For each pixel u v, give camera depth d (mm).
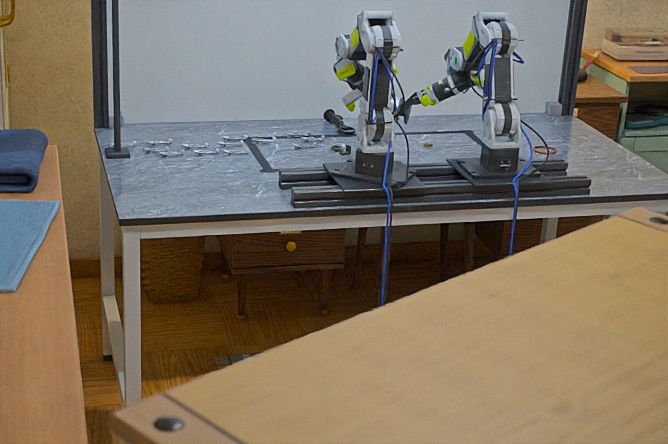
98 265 4079
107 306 3379
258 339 3712
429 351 1248
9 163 2332
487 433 1098
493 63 2867
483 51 2890
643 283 1448
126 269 2699
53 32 3771
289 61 3391
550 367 1228
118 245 4085
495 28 2876
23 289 1905
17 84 3802
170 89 3329
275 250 3731
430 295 1382
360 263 4081
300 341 1254
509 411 1138
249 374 1180
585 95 3799
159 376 3457
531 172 2873
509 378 1200
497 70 2904
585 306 1375
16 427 1515
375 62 2719
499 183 2862
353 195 2786
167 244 3832
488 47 2898
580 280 1446
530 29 3555
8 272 1951
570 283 1436
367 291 4097
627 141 3973
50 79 3822
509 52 2904
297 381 1172
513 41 2883
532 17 3542
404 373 1199
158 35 3265
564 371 1221
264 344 3682
